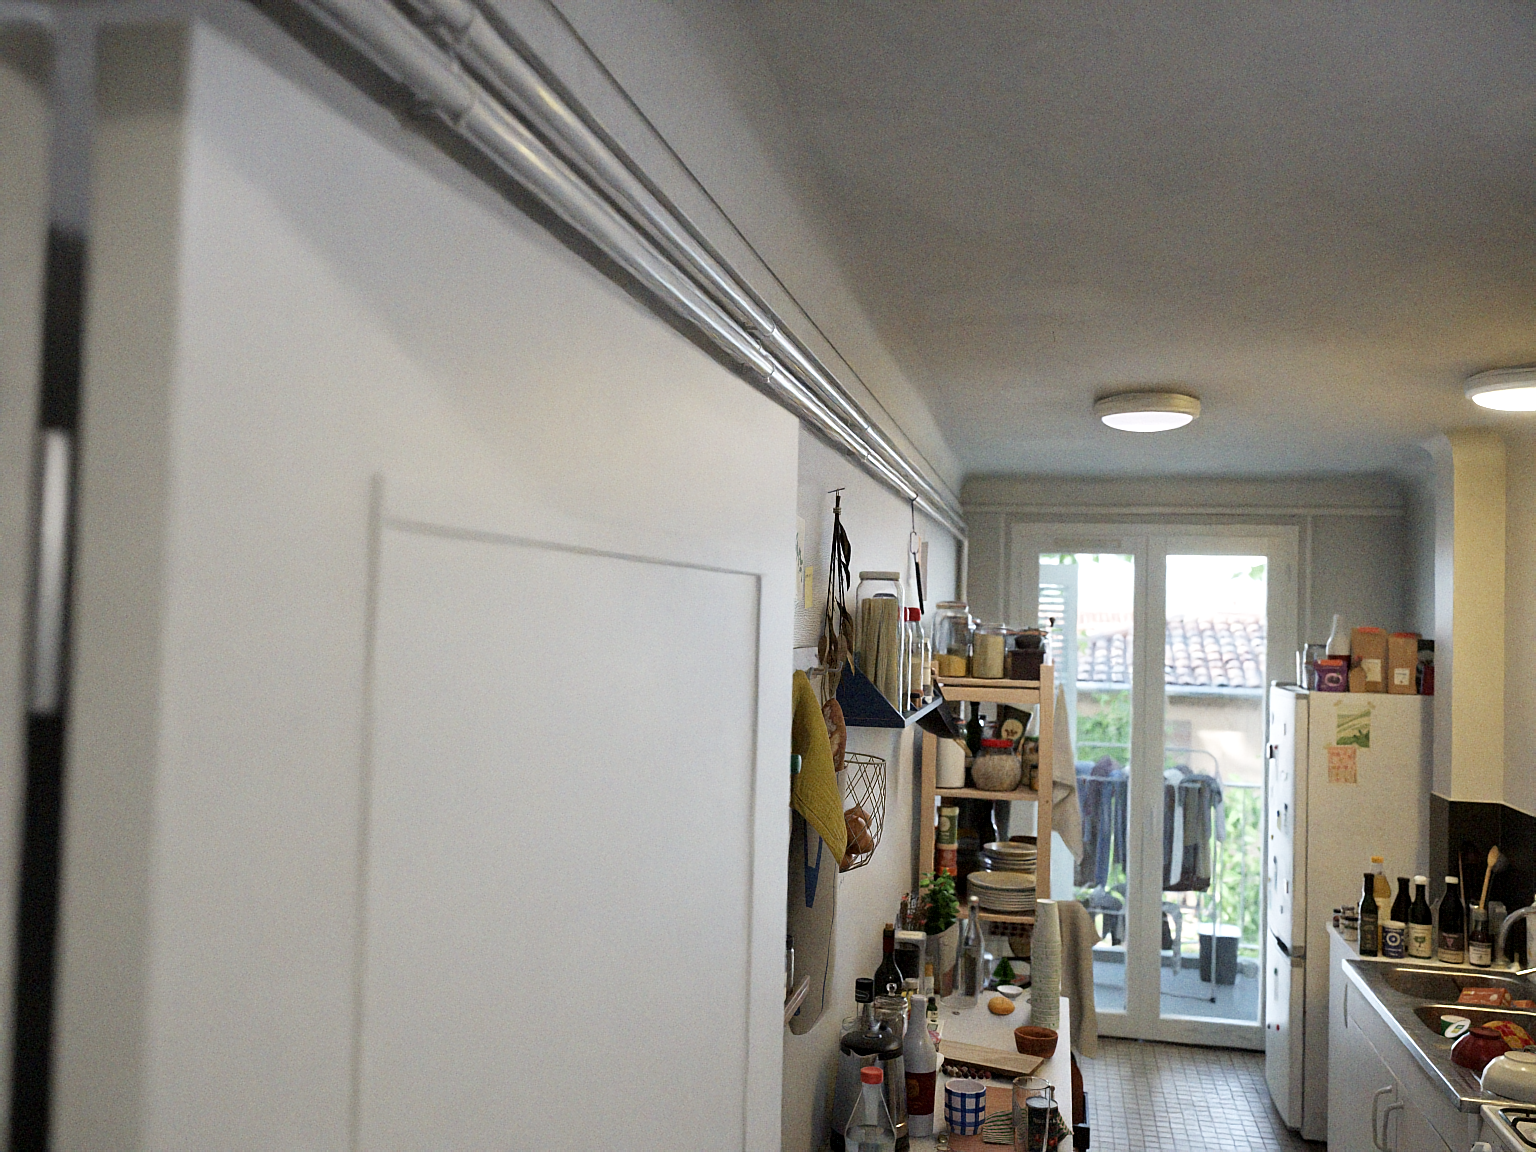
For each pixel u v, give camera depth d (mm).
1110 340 3016
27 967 597
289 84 522
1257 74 1544
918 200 2042
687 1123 1051
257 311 505
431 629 639
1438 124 1681
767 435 1259
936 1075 2969
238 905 500
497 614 708
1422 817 4618
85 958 463
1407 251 2247
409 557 618
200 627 476
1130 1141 4668
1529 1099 2793
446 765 656
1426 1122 3088
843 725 2220
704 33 1453
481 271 683
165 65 468
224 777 491
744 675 1194
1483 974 3816
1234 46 1471
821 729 2063
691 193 1573
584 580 825
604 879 867
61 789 616
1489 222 2077
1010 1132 2759
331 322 553
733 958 1174
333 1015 563
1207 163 1845
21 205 456
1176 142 1768
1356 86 1570
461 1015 676
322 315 547
